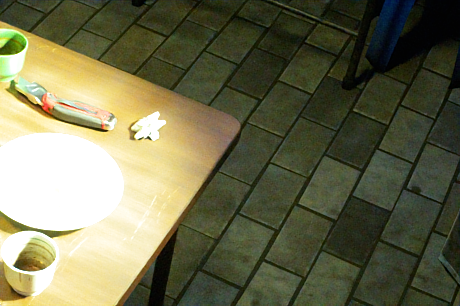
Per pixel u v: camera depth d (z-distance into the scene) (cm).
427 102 298.9
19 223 139.7
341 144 279.9
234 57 299.3
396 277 248.7
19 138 148.2
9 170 144.9
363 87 299.4
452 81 303.7
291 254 248.8
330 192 265.9
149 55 294.3
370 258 252.1
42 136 149.5
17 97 157.5
